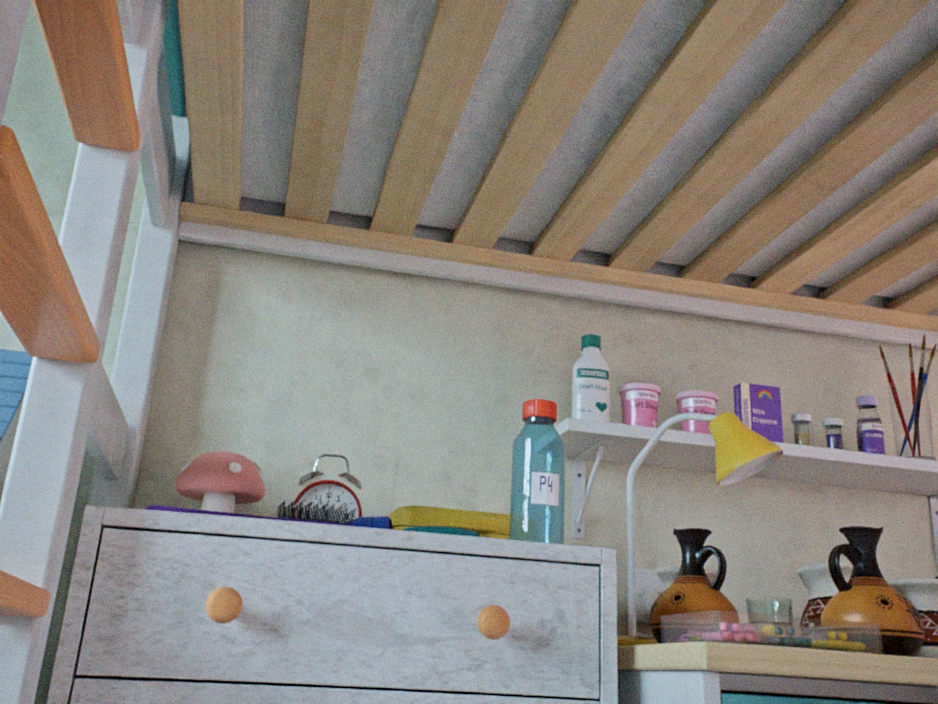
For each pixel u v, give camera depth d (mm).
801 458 1517
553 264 1616
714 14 1022
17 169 575
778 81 1138
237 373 1501
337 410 1521
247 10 1080
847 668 905
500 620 959
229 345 1512
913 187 1343
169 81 1443
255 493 1251
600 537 1561
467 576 997
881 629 1028
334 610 954
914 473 1573
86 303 939
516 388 1609
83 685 880
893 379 1803
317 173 1385
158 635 908
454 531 1093
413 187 1409
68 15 795
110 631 899
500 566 1009
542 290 1627
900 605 1043
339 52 1114
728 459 1287
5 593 682
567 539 1546
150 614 912
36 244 662
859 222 1447
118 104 915
